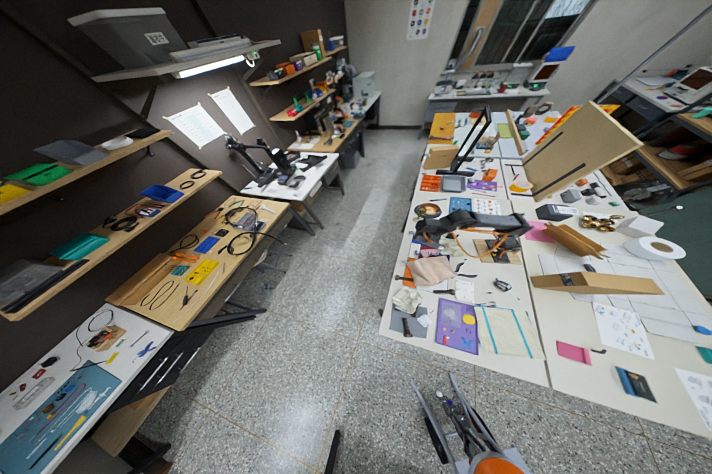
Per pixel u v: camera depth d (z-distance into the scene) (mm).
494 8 1873
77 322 877
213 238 1148
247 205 1334
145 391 814
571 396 1005
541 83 2176
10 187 518
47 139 667
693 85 1648
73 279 667
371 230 1930
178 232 1175
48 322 795
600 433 913
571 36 1909
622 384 542
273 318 1458
